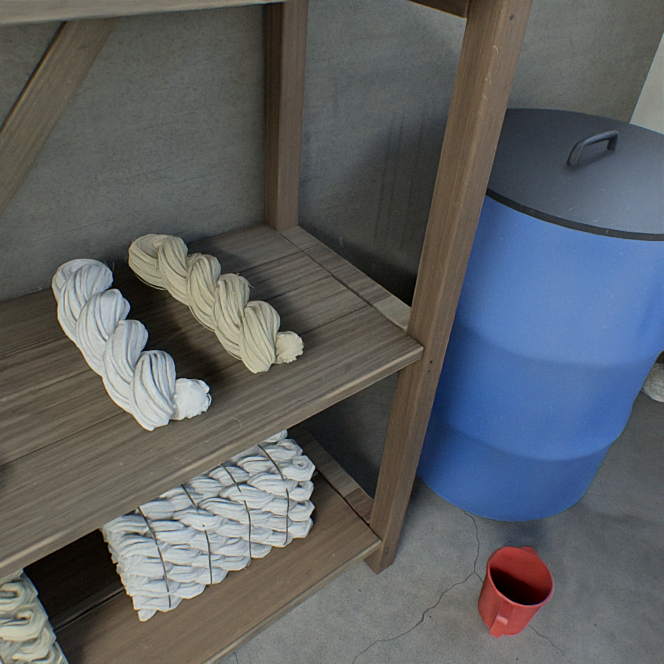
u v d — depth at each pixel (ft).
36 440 2.202
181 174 3.082
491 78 2.055
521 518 4.215
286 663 3.490
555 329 3.242
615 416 3.754
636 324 3.213
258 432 2.310
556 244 2.972
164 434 2.265
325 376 2.566
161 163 2.982
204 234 3.368
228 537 3.220
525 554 3.705
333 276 3.164
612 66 5.081
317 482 3.987
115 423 2.289
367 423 4.946
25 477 2.079
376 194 4.082
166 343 2.654
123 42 2.579
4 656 2.529
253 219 3.531
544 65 4.492
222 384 2.486
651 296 3.105
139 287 2.948
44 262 2.873
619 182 3.173
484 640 3.671
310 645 3.576
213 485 3.172
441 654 3.590
